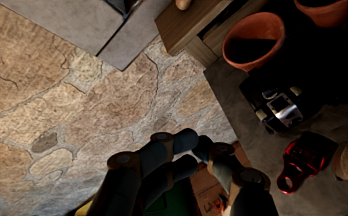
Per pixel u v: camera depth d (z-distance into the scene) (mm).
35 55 560
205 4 426
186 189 1575
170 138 110
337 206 349
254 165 462
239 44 520
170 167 116
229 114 550
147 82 749
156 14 560
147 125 978
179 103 913
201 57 628
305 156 380
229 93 573
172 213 1315
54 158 981
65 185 1253
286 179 412
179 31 455
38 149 898
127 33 581
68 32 534
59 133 859
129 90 760
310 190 381
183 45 455
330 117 398
